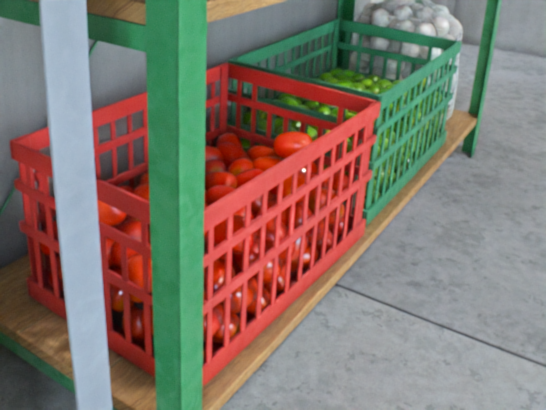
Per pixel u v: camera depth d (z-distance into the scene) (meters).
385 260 1.256
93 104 1.092
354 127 0.961
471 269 1.234
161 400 0.691
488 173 1.642
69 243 0.468
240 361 0.821
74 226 0.469
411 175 1.325
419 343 1.031
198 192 0.602
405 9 1.544
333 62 1.607
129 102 0.997
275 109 1.152
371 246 1.302
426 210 1.450
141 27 0.549
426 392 0.929
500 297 1.151
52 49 0.412
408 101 1.186
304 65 1.741
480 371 0.971
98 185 0.737
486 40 1.645
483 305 1.128
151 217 0.608
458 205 1.476
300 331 1.052
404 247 1.302
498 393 0.927
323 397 0.916
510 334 1.054
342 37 1.883
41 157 0.794
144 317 0.760
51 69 0.416
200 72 0.559
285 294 0.905
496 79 2.416
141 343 0.836
